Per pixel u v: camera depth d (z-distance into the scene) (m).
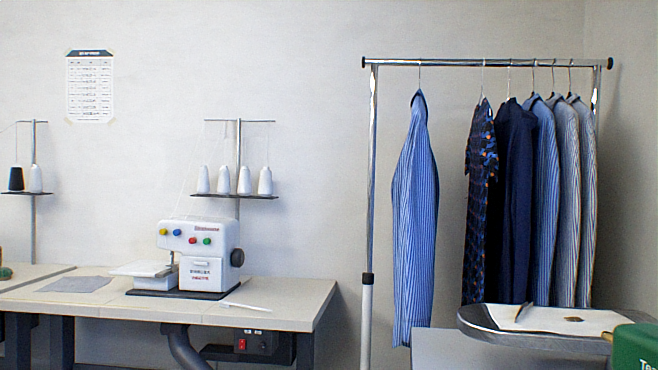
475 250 1.608
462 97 2.058
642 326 0.636
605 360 1.059
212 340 2.232
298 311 1.693
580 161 1.457
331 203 2.142
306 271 2.167
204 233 1.855
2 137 2.316
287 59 2.139
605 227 1.711
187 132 2.207
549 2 2.002
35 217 2.270
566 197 1.433
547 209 1.411
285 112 2.150
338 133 2.126
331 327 2.164
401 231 1.512
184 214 2.224
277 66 2.146
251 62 2.159
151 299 1.784
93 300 1.752
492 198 1.802
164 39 2.202
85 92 2.254
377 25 2.088
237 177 2.138
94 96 2.249
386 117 2.099
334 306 2.158
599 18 1.830
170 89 2.208
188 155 2.210
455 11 2.047
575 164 1.379
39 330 2.333
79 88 2.257
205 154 2.201
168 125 2.216
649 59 1.437
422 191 1.483
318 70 2.125
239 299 1.815
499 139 1.663
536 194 1.493
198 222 1.862
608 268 1.674
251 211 2.186
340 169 2.131
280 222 2.172
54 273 2.140
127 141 2.242
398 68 2.084
